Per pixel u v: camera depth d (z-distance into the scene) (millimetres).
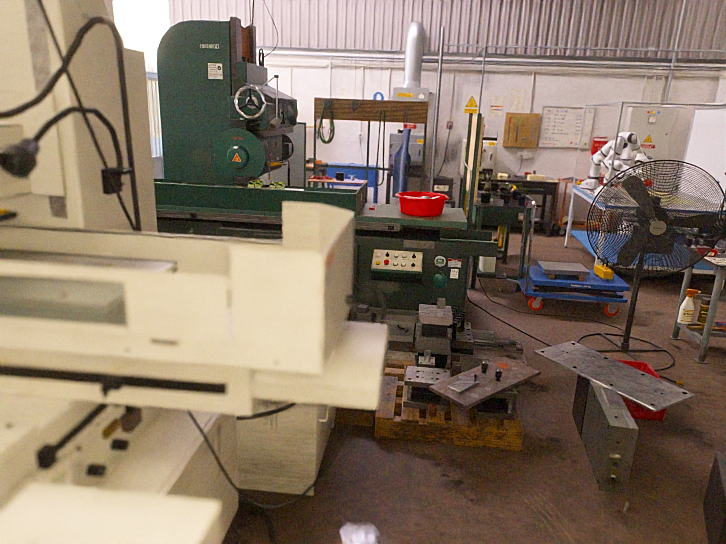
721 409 3493
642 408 3318
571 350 3363
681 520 2511
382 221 4090
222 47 4563
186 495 1702
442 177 8401
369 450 2913
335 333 1412
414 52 7937
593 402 2912
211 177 4872
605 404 2776
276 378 1379
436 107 6789
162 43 4604
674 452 3019
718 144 6297
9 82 1869
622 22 8080
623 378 3030
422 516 2458
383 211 4302
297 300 1192
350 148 8816
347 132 8753
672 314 5161
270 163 4452
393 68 8423
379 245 4091
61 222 1988
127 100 2133
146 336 1245
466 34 8318
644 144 8176
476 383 2967
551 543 2339
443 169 8755
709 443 3119
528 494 2631
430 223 4057
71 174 1935
